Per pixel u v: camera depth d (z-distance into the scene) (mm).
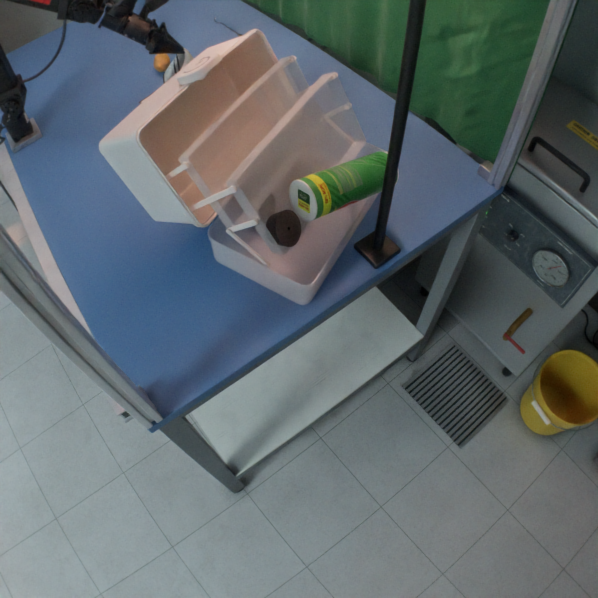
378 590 1327
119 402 594
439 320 1813
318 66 1168
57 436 1581
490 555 1366
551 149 1022
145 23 924
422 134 1032
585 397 1505
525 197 1129
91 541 1394
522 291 1333
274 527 1439
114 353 772
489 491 1478
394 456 1554
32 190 968
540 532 1392
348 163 757
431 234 890
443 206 925
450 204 928
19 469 1509
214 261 863
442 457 1547
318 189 706
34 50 1294
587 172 1049
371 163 765
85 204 941
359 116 1063
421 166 981
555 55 674
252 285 837
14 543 1367
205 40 1250
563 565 1324
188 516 1453
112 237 895
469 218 986
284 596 1322
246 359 767
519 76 796
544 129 1124
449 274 1222
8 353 1746
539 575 1315
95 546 1386
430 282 1724
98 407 1642
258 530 1433
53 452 1549
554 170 1048
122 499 1475
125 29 911
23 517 1419
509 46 765
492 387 1669
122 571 1348
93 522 1429
